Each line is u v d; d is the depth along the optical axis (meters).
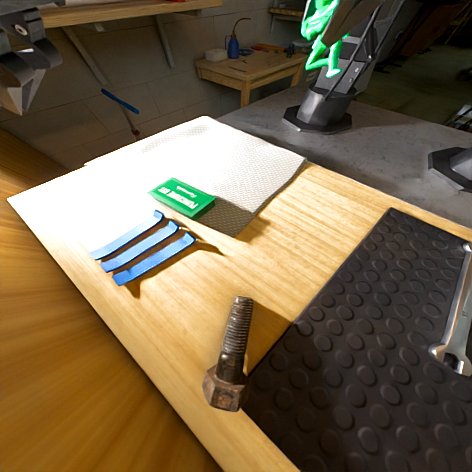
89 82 0.821
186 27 0.904
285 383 0.134
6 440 0.070
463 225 0.277
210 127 0.329
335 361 0.141
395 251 0.194
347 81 0.344
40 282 0.153
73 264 0.188
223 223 0.216
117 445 0.092
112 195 0.241
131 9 0.534
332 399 0.129
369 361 0.141
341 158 0.366
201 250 0.197
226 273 0.183
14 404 0.080
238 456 0.117
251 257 0.193
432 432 0.120
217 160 0.283
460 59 3.181
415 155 0.373
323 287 0.174
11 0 0.072
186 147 0.301
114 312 0.163
